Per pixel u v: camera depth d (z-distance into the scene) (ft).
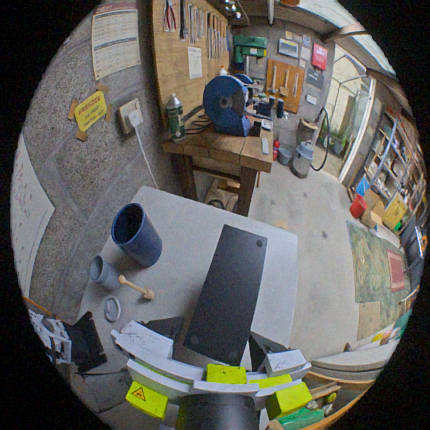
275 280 0.830
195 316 0.445
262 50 2.467
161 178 2.085
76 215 0.735
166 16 0.592
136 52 0.737
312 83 3.423
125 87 0.884
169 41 0.921
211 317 0.444
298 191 5.267
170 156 2.174
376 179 3.125
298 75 3.470
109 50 0.421
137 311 0.690
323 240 3.912
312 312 2.664
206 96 1.267
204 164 2.273
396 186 2.219
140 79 1.019
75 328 0.346
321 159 7.087
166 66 1.126
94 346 0.393
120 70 0.705
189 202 1.225
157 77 1.102
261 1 1.097
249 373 0.240
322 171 6.278
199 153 1.681
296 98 4.240
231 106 1.294
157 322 0.337
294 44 2.467
